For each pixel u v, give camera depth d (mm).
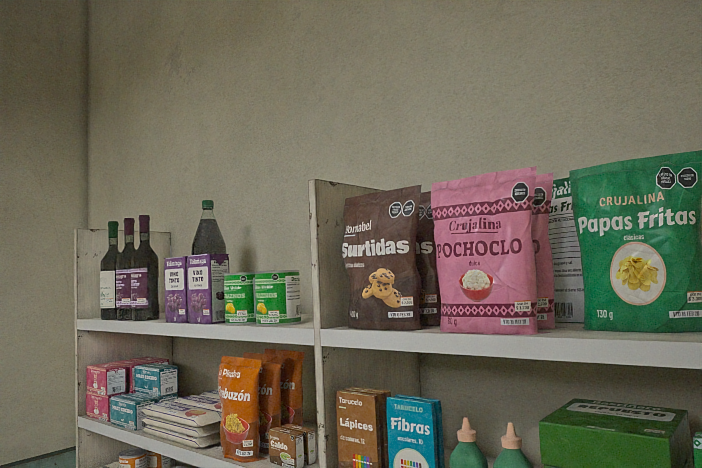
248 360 1218
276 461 1135
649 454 658
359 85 1396
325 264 1024
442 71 1238
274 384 1230
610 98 1002
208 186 1804
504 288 790
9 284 2107
